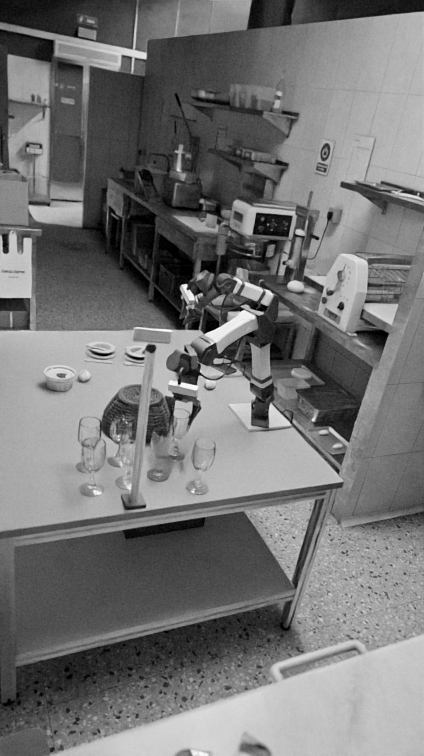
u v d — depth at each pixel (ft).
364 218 11.592
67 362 7.553
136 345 8.436
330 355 12.917
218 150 15.670
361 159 11.522
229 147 14.963
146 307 17.241
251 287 7.602
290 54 13.663
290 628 7.143
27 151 28.558
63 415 6.330
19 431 5.908
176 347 8.609
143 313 16.720
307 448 6.523
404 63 10.353
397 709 3.207
